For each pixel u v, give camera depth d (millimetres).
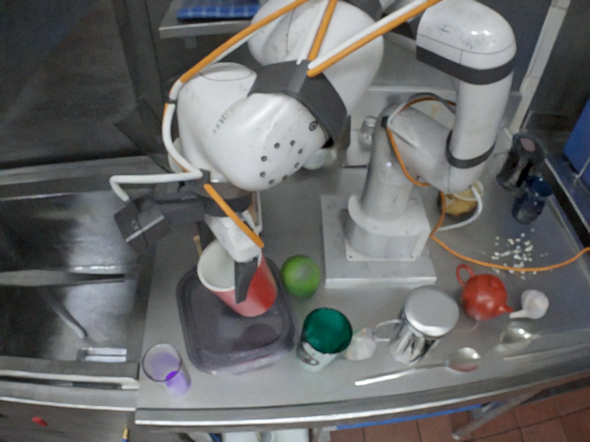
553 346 618
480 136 415
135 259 1159
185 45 806
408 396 562
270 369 605
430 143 511
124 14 707
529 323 650
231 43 276
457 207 784
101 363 597
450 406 569
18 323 1029
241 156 280
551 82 925
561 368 576
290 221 801
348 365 610
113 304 1091
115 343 1013
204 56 835
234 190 349
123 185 935
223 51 281
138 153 919
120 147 899
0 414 657
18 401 566
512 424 1280
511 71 355
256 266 400
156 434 729
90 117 825
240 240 378
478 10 329
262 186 301
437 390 567
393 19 253
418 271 707
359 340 591
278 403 570
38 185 888
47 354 975
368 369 605
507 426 1277
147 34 778
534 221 810
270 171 292
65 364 590
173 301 679
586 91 945
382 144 566
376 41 286
